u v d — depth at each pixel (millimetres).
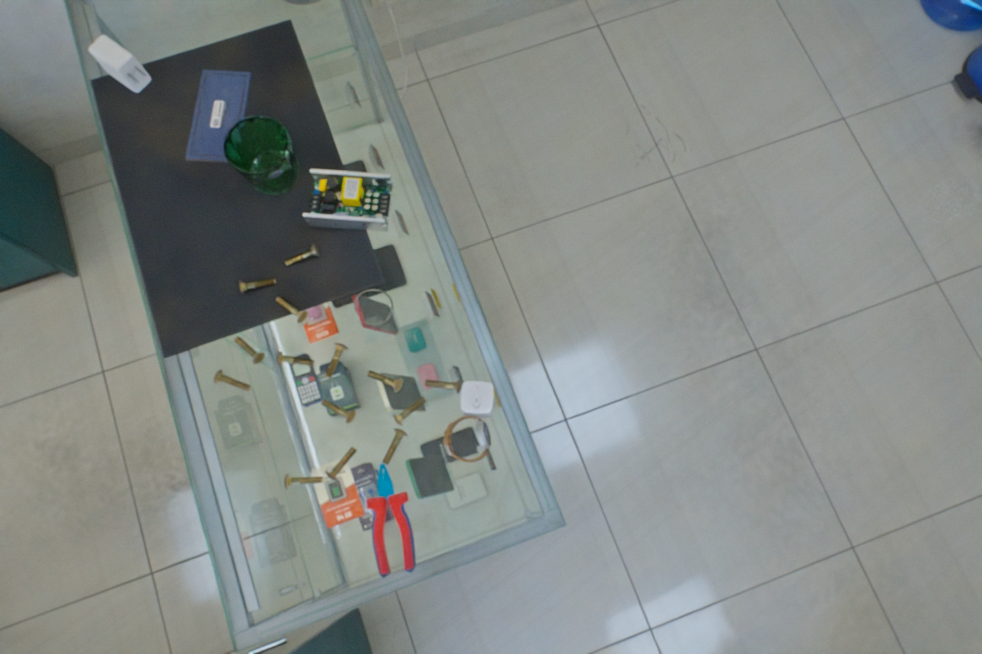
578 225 2173
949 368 2056
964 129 2257
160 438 2006
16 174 1980
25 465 1986
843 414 2022
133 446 2000
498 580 1907
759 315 2098
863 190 2203
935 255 2147
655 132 2255
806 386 2043
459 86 2299
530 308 2104
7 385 2045
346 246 1137
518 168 2223
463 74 2310
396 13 2135
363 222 1113
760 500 1960
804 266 2138
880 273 2132
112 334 2084
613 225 2173
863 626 1877
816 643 1866
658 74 2310
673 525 1943
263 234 1143
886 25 2358
